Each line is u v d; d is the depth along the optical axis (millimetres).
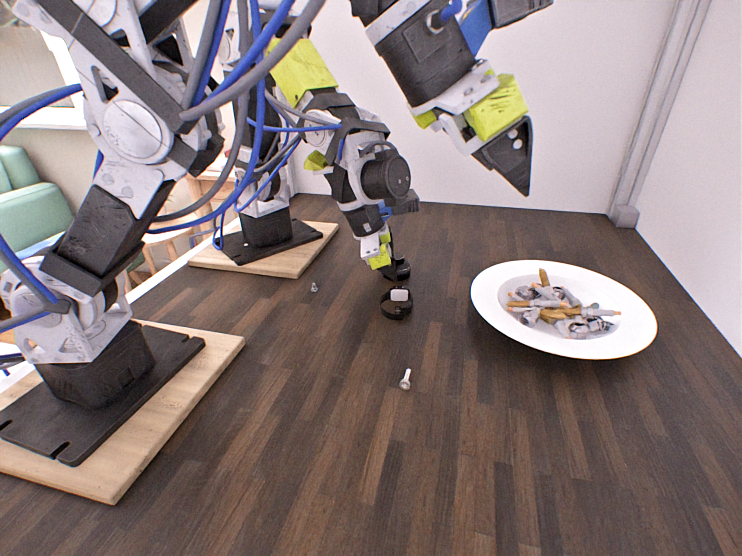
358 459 359
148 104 241
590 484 335
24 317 317
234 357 482
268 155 627
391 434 382
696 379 438
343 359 476
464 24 254
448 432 383
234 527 310
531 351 482
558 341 448
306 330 526
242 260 660
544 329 512
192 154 273
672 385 431
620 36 704
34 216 2092
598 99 762
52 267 308
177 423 390
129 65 230
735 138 525
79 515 320
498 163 255
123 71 232
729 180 527
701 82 622
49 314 323
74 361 362
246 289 620
